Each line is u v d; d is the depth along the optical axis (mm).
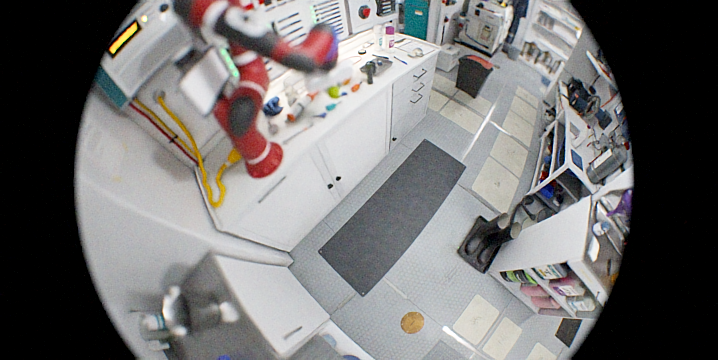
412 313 1151
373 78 1044
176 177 668
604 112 647
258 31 325
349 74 674
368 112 1095
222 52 595
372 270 1344
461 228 1393
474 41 2068
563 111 1165
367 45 1240
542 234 760
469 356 892
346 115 926
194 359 390
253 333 470
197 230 580
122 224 276
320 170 1081
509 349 818
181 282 574
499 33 1808
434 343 1010
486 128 1822
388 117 1303
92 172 173
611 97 568
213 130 910
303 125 921
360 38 1253
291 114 909
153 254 407
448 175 1621
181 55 306
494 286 1122
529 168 1525
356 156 1313
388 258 1371
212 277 573
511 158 1609
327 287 1321
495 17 1547
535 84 2185
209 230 669
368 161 1523
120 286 283
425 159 1724
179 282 563
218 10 256
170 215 469
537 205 1337
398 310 1180
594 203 424
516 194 1432
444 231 1406
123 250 290
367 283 1303
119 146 326
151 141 582
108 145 265
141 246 355
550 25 1519
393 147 1739
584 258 349
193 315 372
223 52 597
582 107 1040
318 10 759
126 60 253
